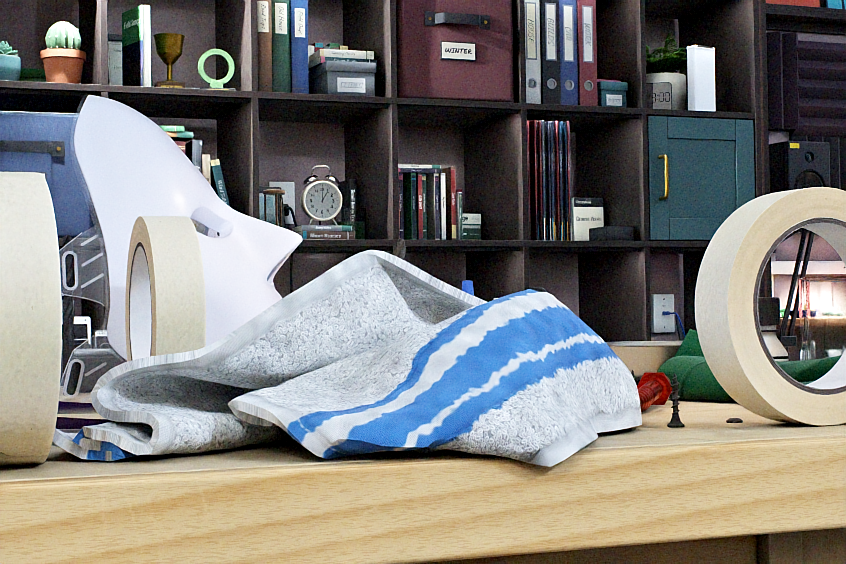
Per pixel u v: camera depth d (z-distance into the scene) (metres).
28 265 0.480
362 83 3.488
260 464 0.514
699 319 0.642
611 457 0.547
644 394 0.746
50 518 0.471
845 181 4.443
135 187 0.847
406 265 0.625
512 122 3.648
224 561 0.491
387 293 0.614
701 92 3.864
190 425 0.538
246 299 0.868
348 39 3.790
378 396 0.551
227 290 0.859
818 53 4.409
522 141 3.598
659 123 3.745
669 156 3.759
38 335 0.478
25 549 0.467
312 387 0.575
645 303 3.714
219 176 3.375
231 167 3.545
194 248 0.732
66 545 0.472
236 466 0.509
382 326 0.607
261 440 0.578
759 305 1.002
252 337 0.577
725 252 0.633
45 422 0.491
